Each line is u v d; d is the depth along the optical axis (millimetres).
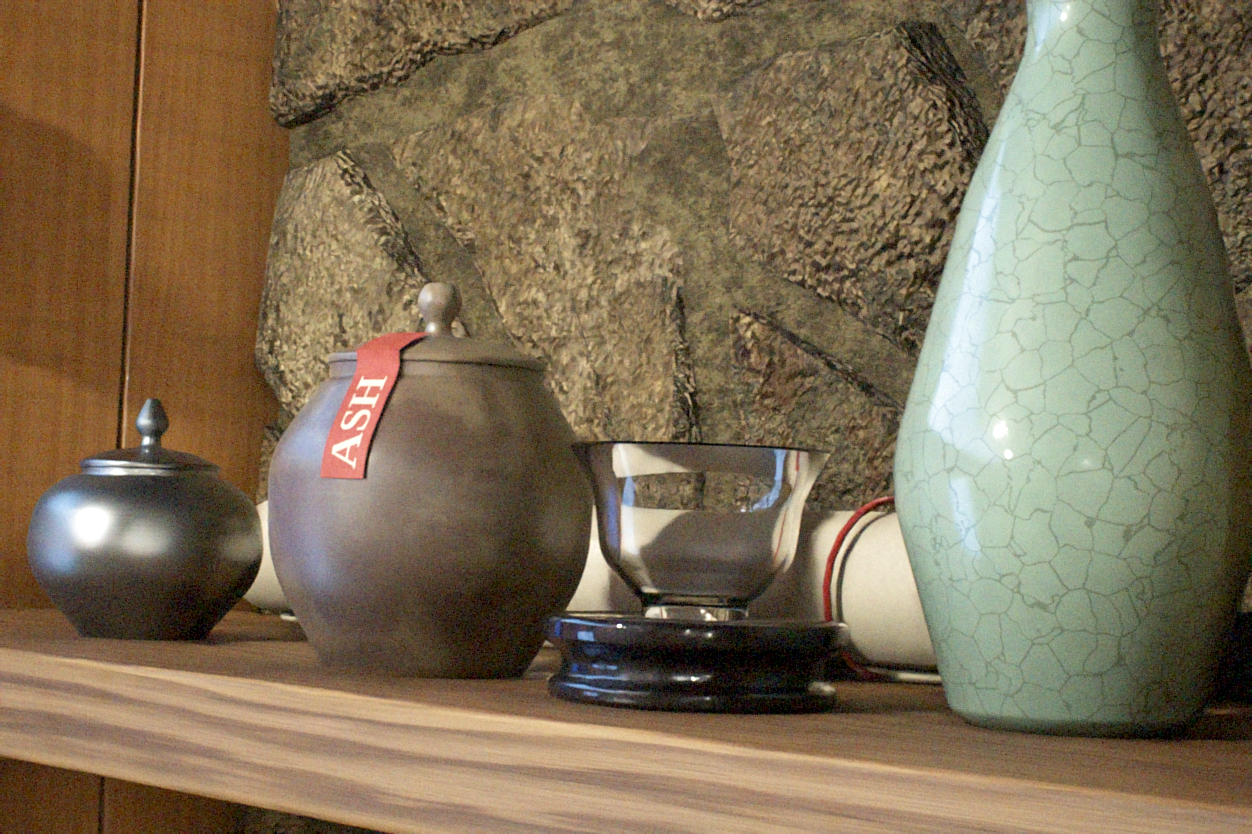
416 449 632
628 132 928
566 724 523
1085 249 528
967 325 539
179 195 1064
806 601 710
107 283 1038
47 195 1017
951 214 797
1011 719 534
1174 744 520
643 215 920
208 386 1074
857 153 823
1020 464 519
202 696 630
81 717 675
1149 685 526
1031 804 428
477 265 983
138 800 1046
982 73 810
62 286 1022
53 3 1020
